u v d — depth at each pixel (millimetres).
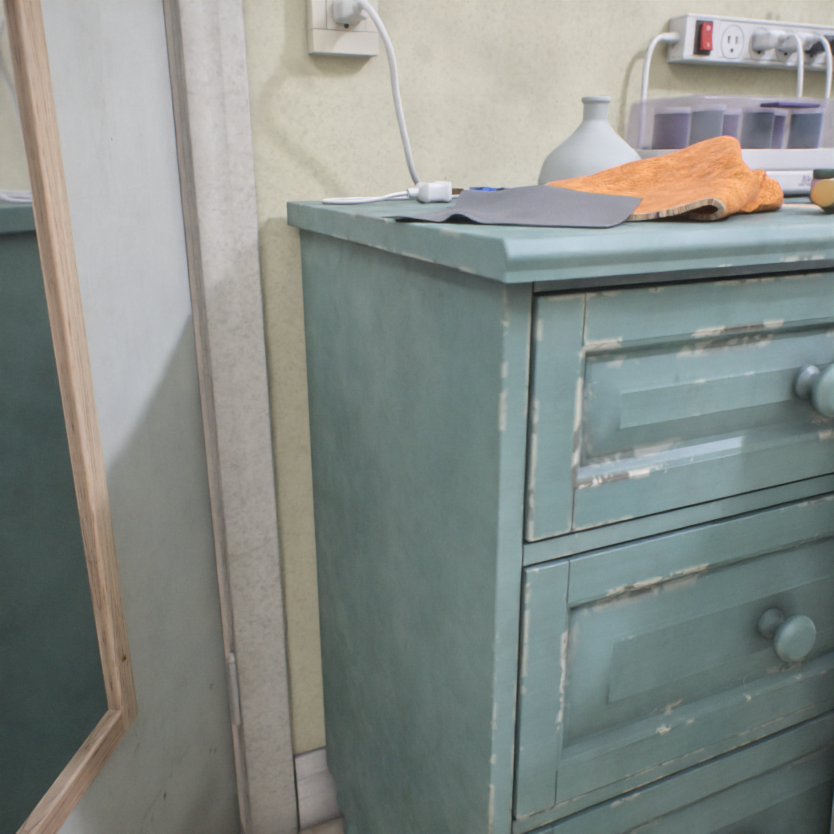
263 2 769
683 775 658
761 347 565
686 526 585
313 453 892
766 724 692
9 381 513
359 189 861
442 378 552
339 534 839
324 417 833
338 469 811
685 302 515
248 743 987
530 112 920
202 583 867
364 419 716
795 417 602
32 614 546
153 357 732
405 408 622
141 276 703
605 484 530
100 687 642
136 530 709
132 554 703
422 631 652
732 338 551
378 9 816
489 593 529
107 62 634
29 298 532
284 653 966
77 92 592
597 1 917
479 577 540
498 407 484
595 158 777
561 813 609
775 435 594
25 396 531
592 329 489
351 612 837
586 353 497
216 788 931
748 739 687
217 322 824
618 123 974
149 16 702
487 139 907
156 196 727
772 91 1061
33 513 544
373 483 716
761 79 1048
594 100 792
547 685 560
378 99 842
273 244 838
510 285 459
